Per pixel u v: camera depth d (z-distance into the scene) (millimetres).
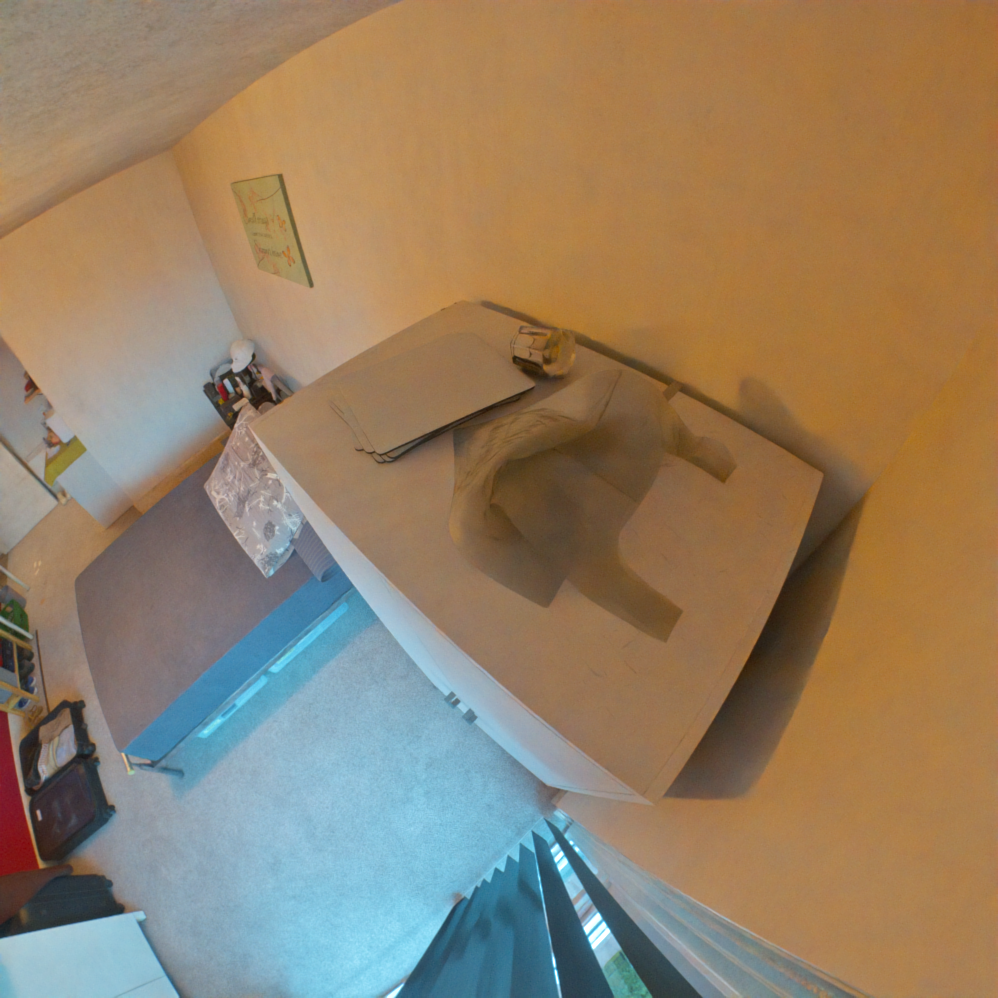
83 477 2336
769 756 319
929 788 112
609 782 355
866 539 410
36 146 347
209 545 1950
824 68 207
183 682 1485
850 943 84
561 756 453
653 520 474
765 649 575
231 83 651
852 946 82
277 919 1213
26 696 1603
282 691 1980
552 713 350
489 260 749
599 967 339
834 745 228
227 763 1701
